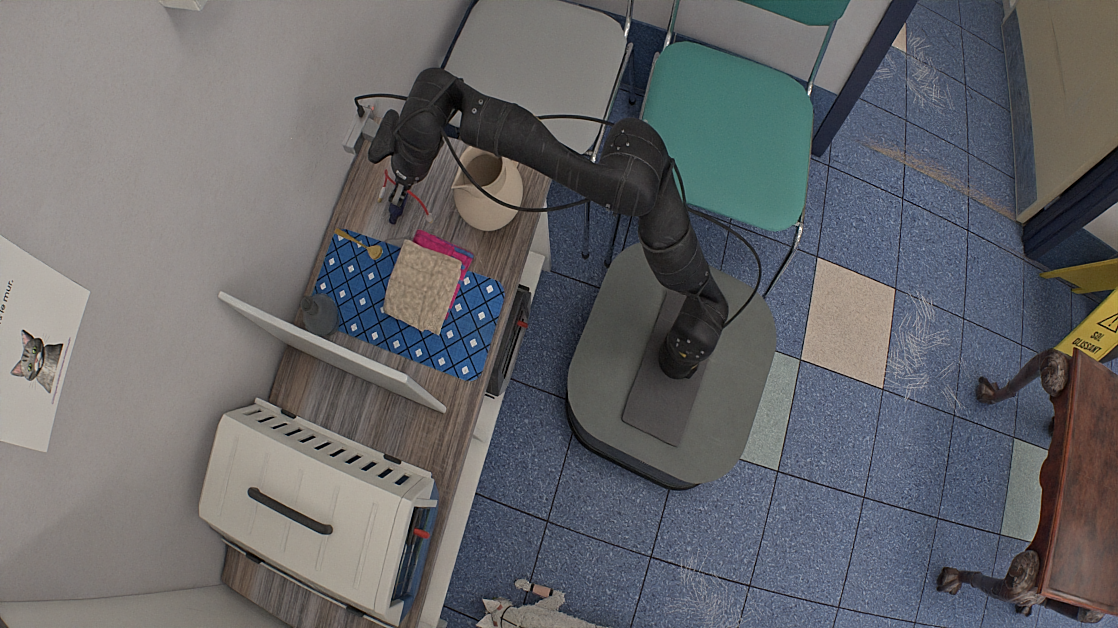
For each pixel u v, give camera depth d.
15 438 0.500
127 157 0.643
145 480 0.806
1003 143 2.002
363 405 1.181
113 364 0.696
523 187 1.303
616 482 1.688
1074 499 1.130
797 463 1.697
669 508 1.668
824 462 1.696
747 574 1.615
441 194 1.299
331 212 1.298
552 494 1.679
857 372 1.766
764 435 1.720
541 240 1.639
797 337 1.796
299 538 0.896
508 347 1.659
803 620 1.574
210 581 1.051
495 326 1.221
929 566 1.600
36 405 0.538
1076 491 1.135
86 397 0.643
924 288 1.838
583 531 1.652
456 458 1.156
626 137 0.832
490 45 1.544
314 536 0.898
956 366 1.768
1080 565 1.080
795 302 1.824
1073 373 1.226
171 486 0.885
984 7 2.201
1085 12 1.464
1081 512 1.119
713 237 1.877
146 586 0.823
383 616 0.885
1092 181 1.464
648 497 1.676
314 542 0.895
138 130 0.651
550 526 1.655
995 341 1.789
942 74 2.076
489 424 1.612
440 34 1.607
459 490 1.565
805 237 1.880
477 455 1.590
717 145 1.473
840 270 1.852
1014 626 1.521
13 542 0.494
